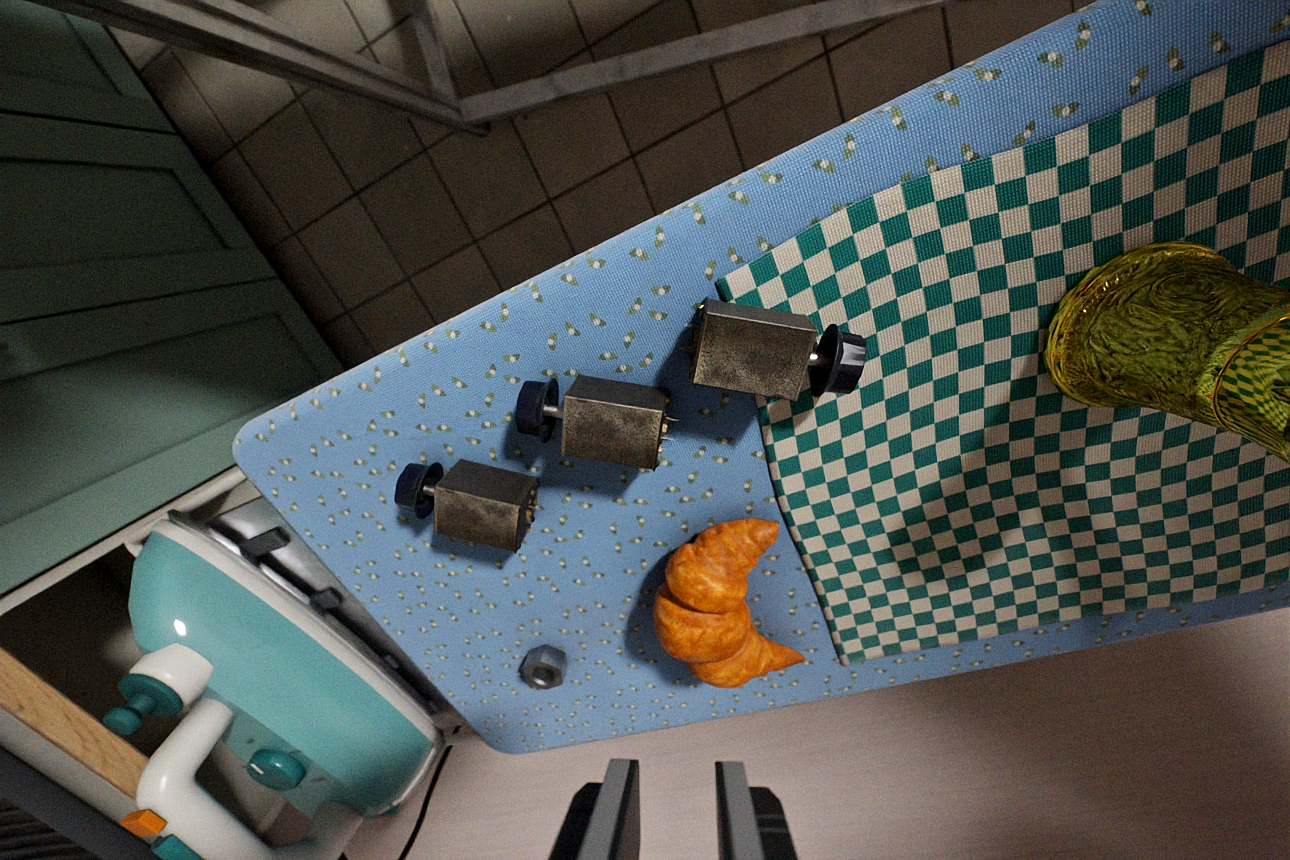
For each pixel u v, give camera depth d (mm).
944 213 218
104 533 668
